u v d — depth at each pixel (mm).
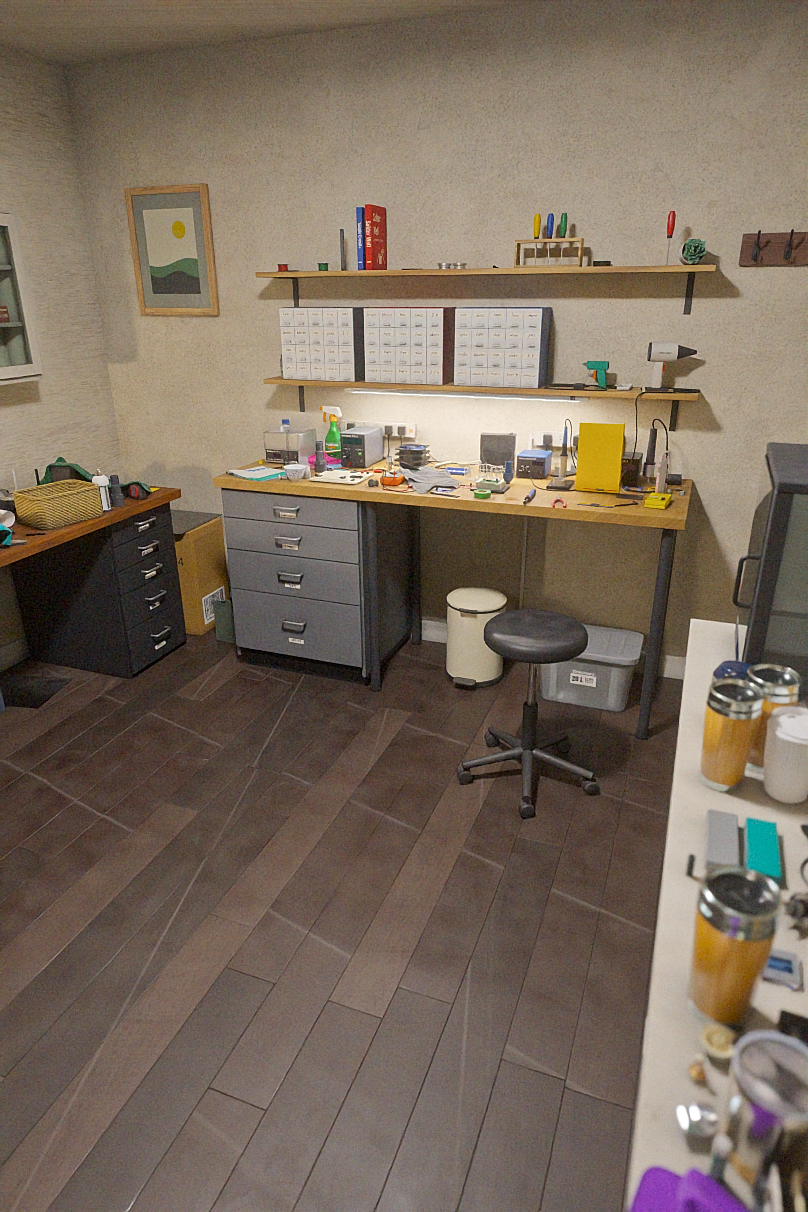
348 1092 1624
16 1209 1421
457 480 3020
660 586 2642
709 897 824
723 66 2519
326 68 2952
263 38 2993
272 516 3082
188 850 2328
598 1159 1495
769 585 1419
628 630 3185
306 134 3067
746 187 2615
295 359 3239
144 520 3270
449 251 3033
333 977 1894
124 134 3338
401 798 2557
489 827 2417
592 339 2963
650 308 2853
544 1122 1562
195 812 2497
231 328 3490
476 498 2766
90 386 3715
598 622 3372
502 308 2871
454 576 3541
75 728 2980
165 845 2350
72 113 3389
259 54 3020
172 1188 1453
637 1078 1648
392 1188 1449
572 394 2881
